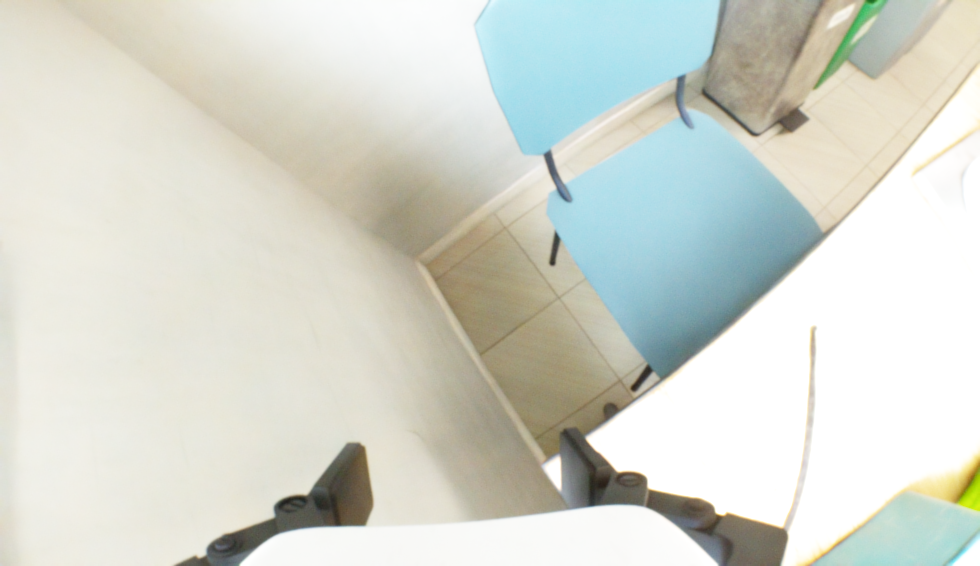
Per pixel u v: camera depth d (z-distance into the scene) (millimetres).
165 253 239
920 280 205
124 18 240
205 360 228
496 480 584
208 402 210
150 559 110
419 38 542
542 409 970
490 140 878
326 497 90
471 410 716
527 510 603
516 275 1087
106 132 213
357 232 784
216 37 343
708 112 1074
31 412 91
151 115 289
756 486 208
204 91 389
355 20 452
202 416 198
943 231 205
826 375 214
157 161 274
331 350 411
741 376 231
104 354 148
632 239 580
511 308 1065
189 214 292
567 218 613
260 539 71
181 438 173
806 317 228
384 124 657
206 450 185
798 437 209
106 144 210
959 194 196
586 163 1130
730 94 979
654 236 572
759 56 776
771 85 809
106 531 98
